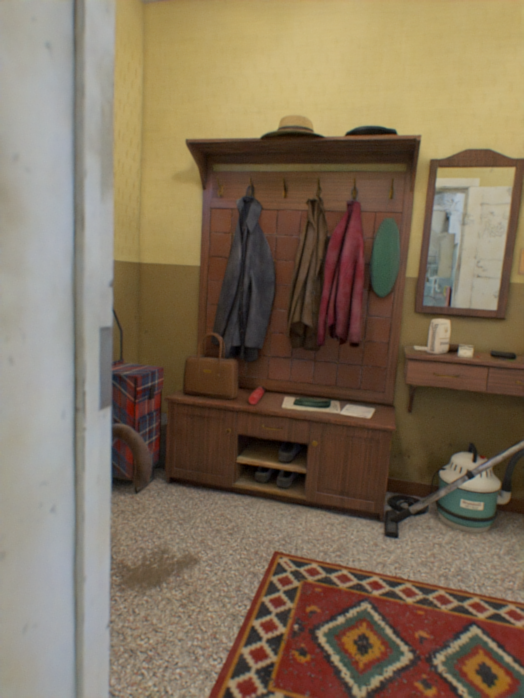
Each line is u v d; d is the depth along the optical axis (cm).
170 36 256.9
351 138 213.9
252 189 253.4
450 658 143.0
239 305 252.0
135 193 267.7
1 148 38.3
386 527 214.8
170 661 136.4
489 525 221.8
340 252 234.7
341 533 211.7
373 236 241.8
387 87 232.2
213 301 268.1
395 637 150.2
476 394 239.9
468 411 242.0
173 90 260.4
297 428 226.2
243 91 250.6
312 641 146.6
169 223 271.1
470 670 139.0
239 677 131.8
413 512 215.4
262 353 264.5
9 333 41.0
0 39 37.3
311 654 141.4
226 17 247.9
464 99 224.2
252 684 129.8
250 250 245.3
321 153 239.8
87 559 53.7
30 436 44.7
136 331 283.1
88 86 46.2
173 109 261.8
